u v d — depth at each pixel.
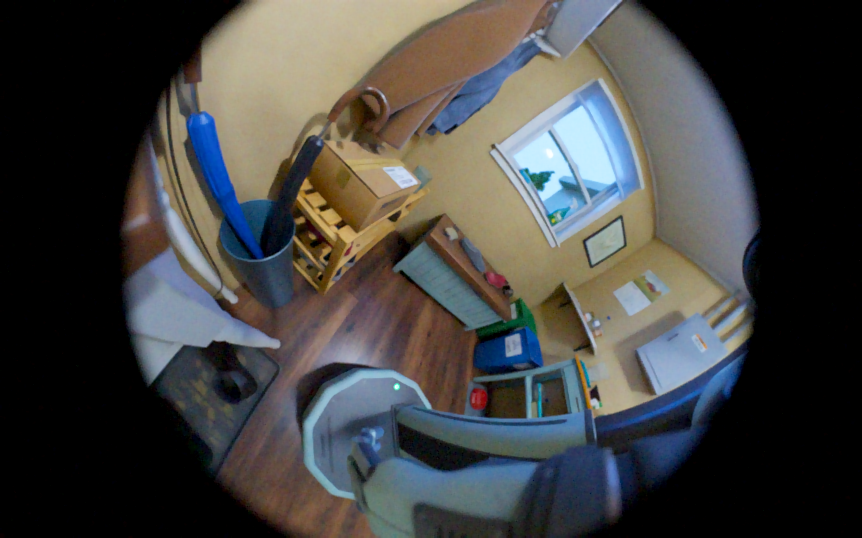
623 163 0.523
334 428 0.227
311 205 0.346
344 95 0.179
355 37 0.110
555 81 0.451
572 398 0.454
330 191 0.363
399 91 0.258
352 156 0.344
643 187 0.512
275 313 0.415
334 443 0.195
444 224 1.004
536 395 0.678
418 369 0.781
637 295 0.637
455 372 0.949
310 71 0.122
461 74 0.253
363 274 0.876
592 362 0.661
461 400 0.824
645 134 0.347
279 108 0.138
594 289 1.023
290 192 0.244
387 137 0.369
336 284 0.714
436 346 0.978
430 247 0.894
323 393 0.282
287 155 0.252
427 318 1.068
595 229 0.877
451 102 0.481
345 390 0.328
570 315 1.075
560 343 0.974
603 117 0.443
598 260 0.988
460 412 0.753
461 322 1.321
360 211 0.379
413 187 0.559
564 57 0.298
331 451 0.171
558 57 0.342
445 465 0.180
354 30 0.094
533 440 0.132
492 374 1.209
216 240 0.164
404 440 0.288
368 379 0.401
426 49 0.180
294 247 0.562
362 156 0.381
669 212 0.436
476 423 0.240
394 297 0.961
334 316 0.622
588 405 0.360
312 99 0.184
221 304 0.237
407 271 1.038
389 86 0.238
